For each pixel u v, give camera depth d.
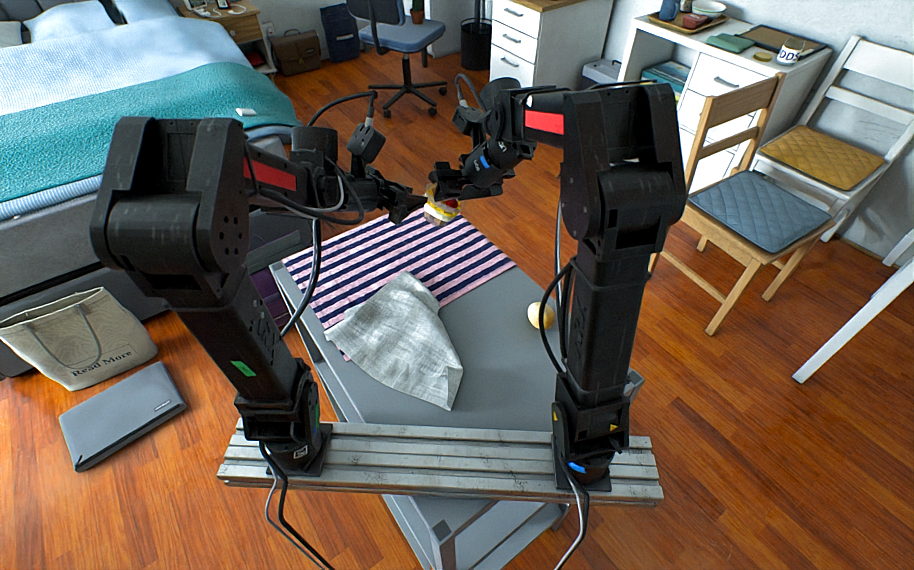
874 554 1.323
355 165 0.672
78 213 1.510
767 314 1.921
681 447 1.536
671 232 2.271
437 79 3.440
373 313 0.792
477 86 3.361
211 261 0.322
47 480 1.460
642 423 1.593
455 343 0.770
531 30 2.484
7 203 1.428
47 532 1.359
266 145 1.751
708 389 1.683
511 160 0.646
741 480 1.463
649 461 0.597
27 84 1.862
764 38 1.989
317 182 0.566
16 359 1.647
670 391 1.677
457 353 0.757
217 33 2.182
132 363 1.723
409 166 2.659
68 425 1.550
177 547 1.333
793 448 1.534
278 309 1.761
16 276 1.507
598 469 0.532
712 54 1.973
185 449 1.529
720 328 1.872
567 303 0.479
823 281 2.049
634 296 0.414
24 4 2.476
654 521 1.382
